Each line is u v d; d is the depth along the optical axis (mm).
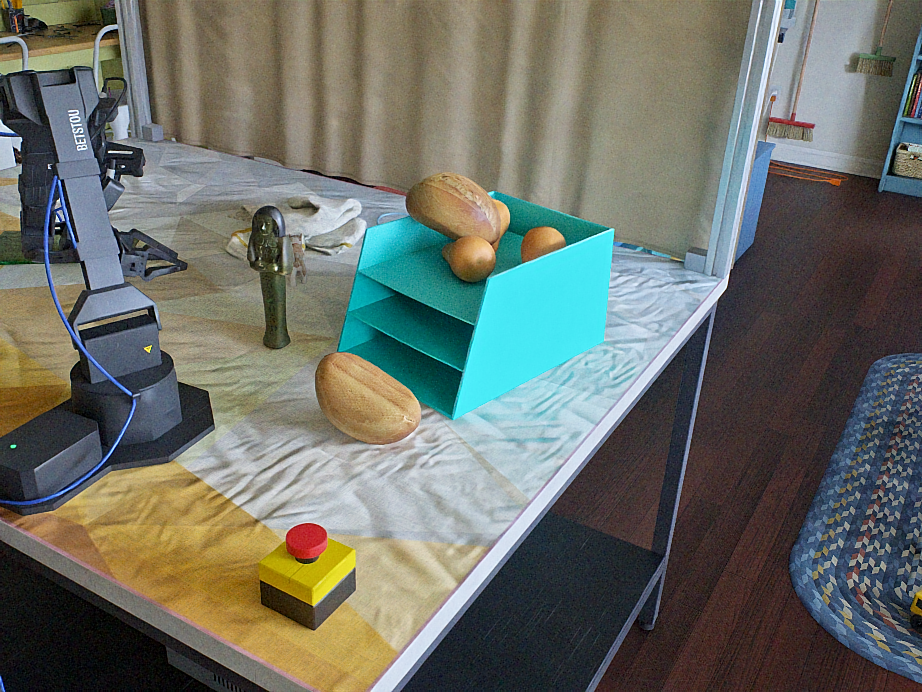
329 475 1089
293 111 2121
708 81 1620
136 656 1677
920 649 2085
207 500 1036
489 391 1251
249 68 2154
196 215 1866
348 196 2018
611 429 1318
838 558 2360
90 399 1084
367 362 1168
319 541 864
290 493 1055
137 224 1805
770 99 5705
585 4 1685
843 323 3658
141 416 1100
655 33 1641
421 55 1898
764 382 3190
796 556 2357
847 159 5614
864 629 2134
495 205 1356
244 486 1063
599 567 1952
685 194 1721
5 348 1331
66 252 1313
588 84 1739
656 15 1627
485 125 1894
